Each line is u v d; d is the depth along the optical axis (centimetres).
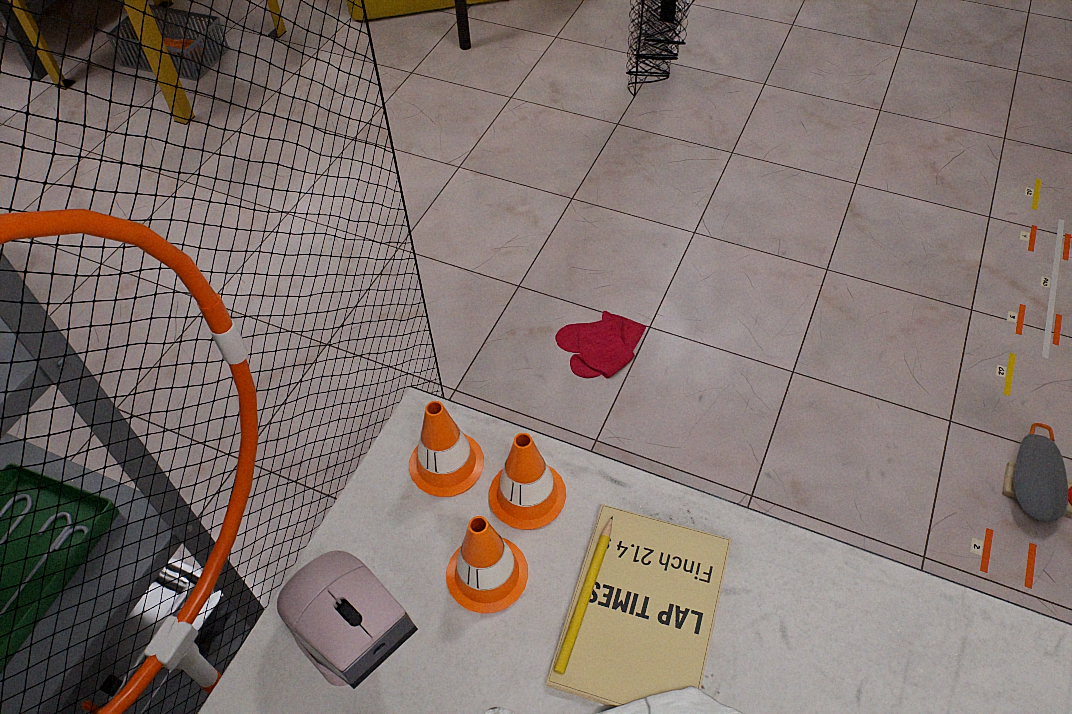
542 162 219.0
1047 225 200.3
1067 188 207.6
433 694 62.2
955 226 201.0
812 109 228.7
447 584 66.9
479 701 61.8
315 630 57.1
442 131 227.6
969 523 155.7
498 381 177.9
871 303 187.6
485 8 262.8
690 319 186.4
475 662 63.5
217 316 70.8
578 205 209.0
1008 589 148.1
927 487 160.3
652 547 67.7
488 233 204.1
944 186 209.3
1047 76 234.4
